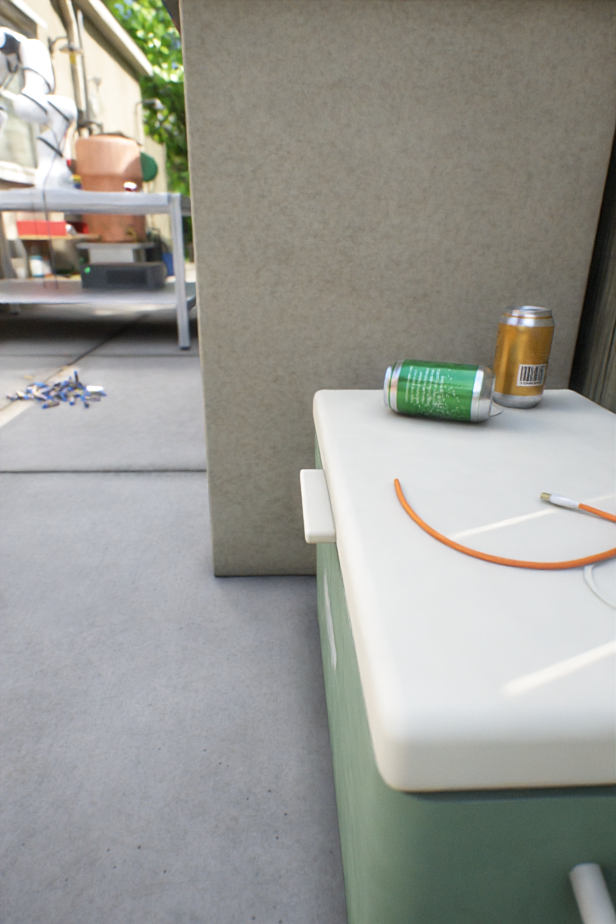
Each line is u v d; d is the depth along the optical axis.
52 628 0.879
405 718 0.270
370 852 0.338
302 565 1.010
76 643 0.848
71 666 0.804
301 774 0.649
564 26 0.732
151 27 9.126
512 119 0.768
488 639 0.319
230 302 0.838
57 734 0.696
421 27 0.725
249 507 0.963
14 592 0.964
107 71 6.370
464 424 0.673
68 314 3.976
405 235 0.816
